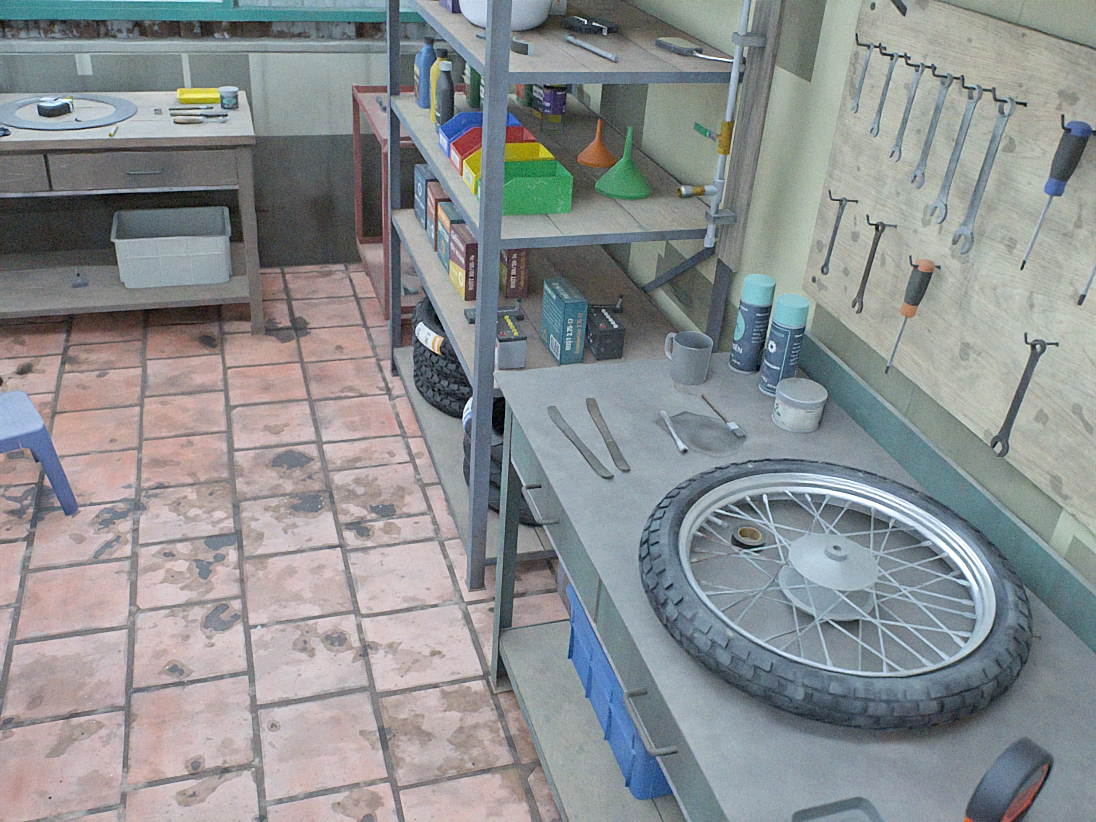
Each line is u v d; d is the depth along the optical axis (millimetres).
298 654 2516
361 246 4399
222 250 3862
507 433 2103
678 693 1355
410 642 2577
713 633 1347
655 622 1470
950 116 1693
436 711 2390
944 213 1664
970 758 1292
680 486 1626
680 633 1372
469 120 2815
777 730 1311
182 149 3513
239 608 2639
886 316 1912
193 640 2531
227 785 2174
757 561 1605
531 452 1944
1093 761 1300
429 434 3228
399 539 2927
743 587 1549
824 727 1320
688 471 1810
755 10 2048
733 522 1689
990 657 1336
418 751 2287
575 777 2059
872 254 1871
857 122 1939
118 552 2794
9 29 3793
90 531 2862
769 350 2032
